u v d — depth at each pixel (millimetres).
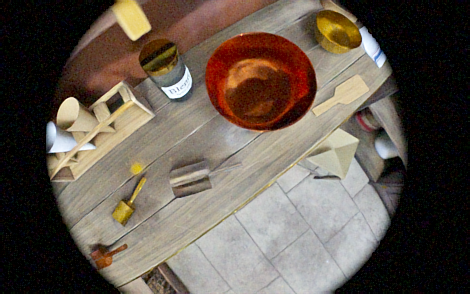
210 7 385
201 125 432
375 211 1178
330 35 469
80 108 275
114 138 423
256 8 485
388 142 1025
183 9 346
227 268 1145
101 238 389
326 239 1160
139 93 415
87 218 398
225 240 1180
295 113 374
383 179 1082
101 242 387
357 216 1179
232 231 1190
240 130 428
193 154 421
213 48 469
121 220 397
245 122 416
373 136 1189
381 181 1085
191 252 1170
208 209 398
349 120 1213
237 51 400
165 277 997
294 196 1220
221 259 1158
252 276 1131
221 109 400
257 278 1128
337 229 1169
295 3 497
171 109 441
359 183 1220
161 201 403
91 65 311
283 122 388
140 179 413
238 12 458
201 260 1159
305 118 429
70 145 315
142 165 419
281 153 416
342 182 1226
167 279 995
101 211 401
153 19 322
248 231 1187
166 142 427
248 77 447
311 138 421
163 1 298
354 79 439
